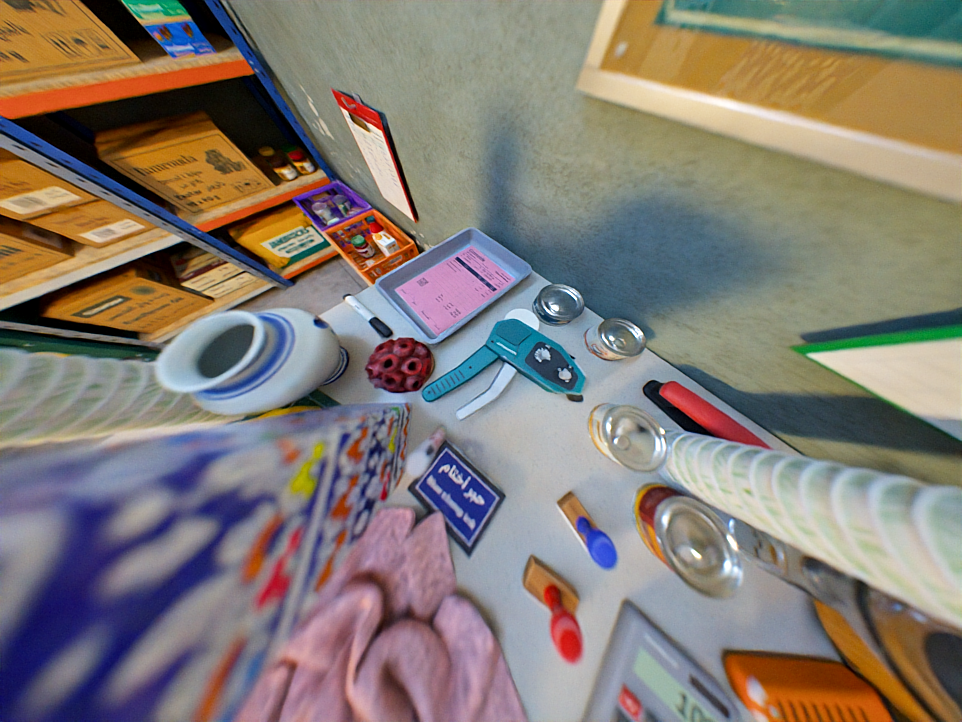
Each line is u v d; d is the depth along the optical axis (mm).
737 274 204
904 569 115
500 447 285
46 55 542
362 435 161
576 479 269
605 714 179
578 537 232
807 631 210
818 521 145
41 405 155
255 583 80
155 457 79
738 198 171
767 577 228
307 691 178
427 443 197
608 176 226
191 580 62
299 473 101
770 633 210
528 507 255
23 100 540
